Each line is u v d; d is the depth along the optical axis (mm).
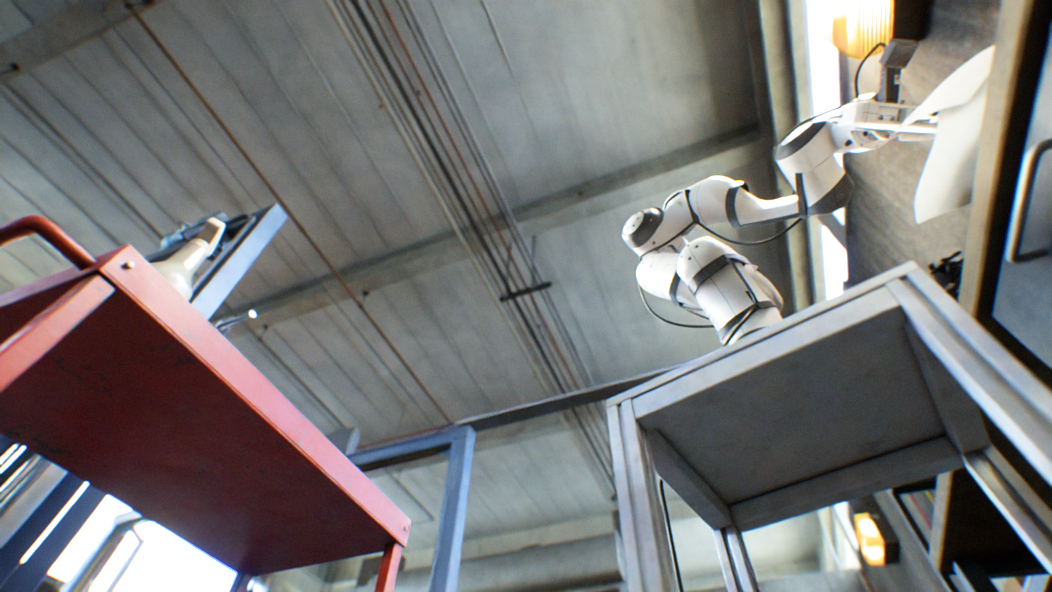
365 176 5336
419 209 5558
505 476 8532
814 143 1035
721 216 1233
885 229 2691
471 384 7199
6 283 6280
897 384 728
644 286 1276
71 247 711
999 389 479
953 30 1772
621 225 5629
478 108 4893
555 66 4651
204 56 4657
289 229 5738
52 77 4809
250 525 1101
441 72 3567
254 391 879
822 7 2155
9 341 600
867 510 4341
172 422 893
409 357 6905
